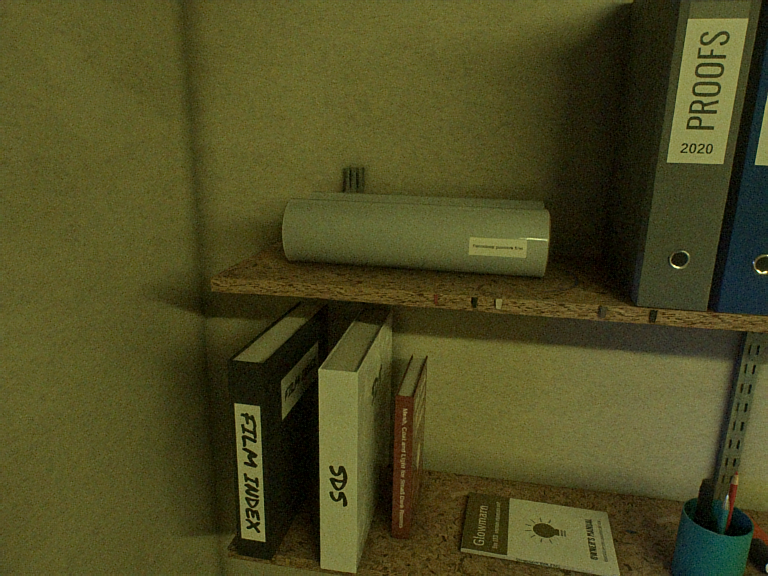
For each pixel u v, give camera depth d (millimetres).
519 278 770
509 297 684
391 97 913
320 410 750
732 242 620
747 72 577
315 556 840
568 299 681
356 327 900
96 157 759
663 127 603
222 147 985
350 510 783
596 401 981
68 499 753
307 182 974
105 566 840
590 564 827
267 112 956
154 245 903
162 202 916
